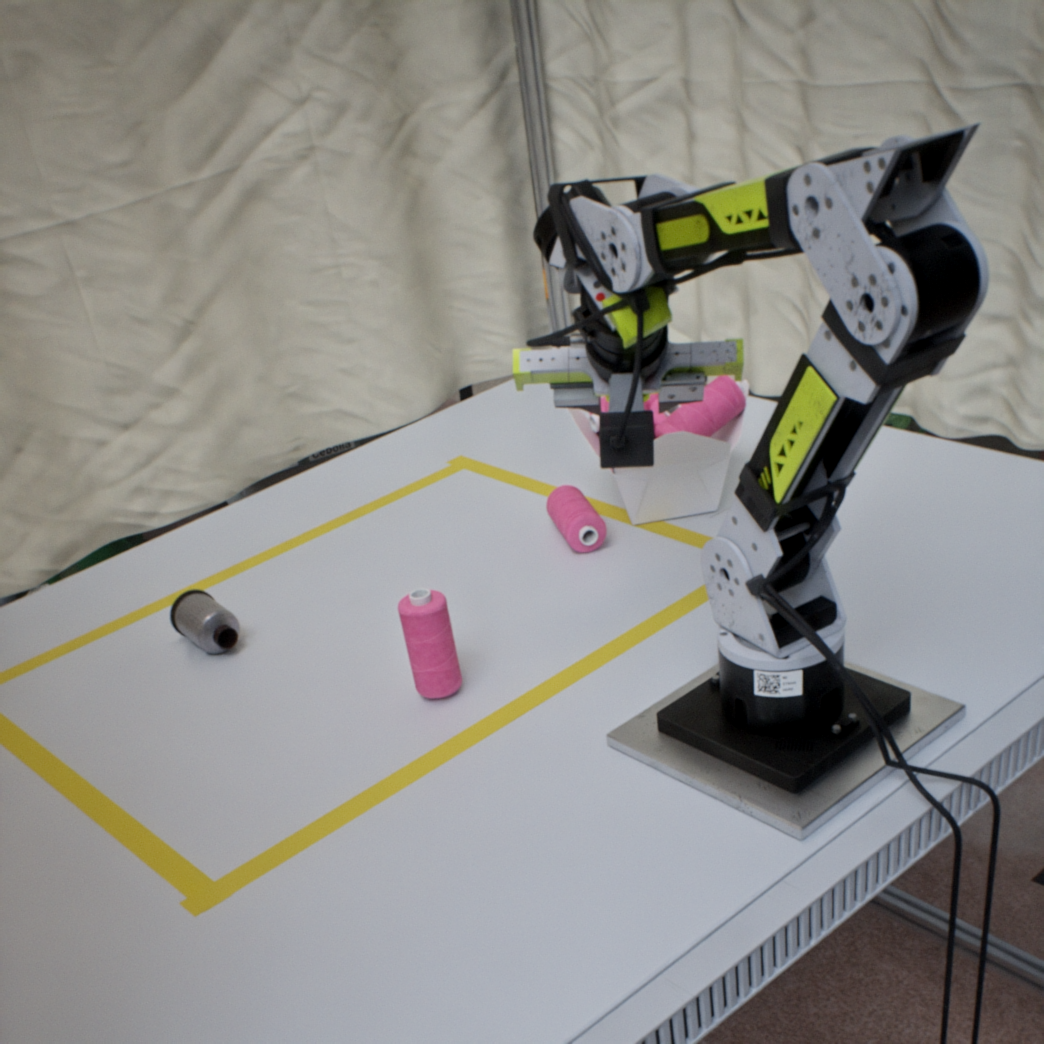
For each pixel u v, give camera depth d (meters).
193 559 1.475
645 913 0.900
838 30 1.306
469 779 1.057
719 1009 0.867
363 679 1.208
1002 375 1.385
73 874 1.034
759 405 1.589
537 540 1.385
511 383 1.779
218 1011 0.885
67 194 1.350
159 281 1.442
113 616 1.389
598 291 0.966
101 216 1.378
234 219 1.486
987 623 1.128
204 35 1.387
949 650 1.103
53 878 1.033
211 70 1.406
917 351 0.747
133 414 1.486
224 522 1.545
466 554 1.383
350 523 1.490
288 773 1.103
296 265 1.556
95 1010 0.904
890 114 1.330
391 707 1.162
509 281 1.741
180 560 1.478
